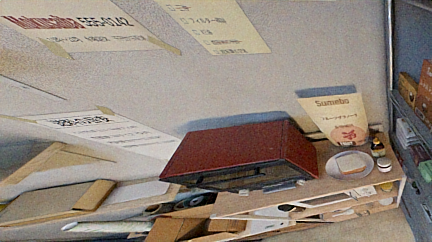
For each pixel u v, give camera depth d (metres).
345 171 0.560
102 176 0.626
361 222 1.667
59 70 0.321
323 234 1.579
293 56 0.400
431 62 0.301
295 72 0.438
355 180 0.589
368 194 0.844
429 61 0.304
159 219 0.751
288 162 0.404
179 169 0.358
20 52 0.287
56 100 0.363
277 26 0.340
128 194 0.639
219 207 0.506
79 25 0.275
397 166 0.638
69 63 0.315
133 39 0.306
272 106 0.520
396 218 1.707
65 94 0.359
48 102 0.365
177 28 0.307
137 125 0.467
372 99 0.598
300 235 1.565
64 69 0.321
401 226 1.656
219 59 0.369
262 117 0.551
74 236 1.090
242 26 0.326
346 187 0.569
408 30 0.409
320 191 0.555
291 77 0.448
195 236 0.855
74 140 0.463
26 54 0.291
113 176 0.641
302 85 0.478
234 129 0.449
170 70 0.365
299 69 0.433
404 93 0.480
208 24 0.312
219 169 0.364
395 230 1.629
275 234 1.508
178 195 0.915
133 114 0.436
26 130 0.408
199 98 0.439
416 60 0.493
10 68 0.302
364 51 0.431
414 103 0.436
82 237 1.140
